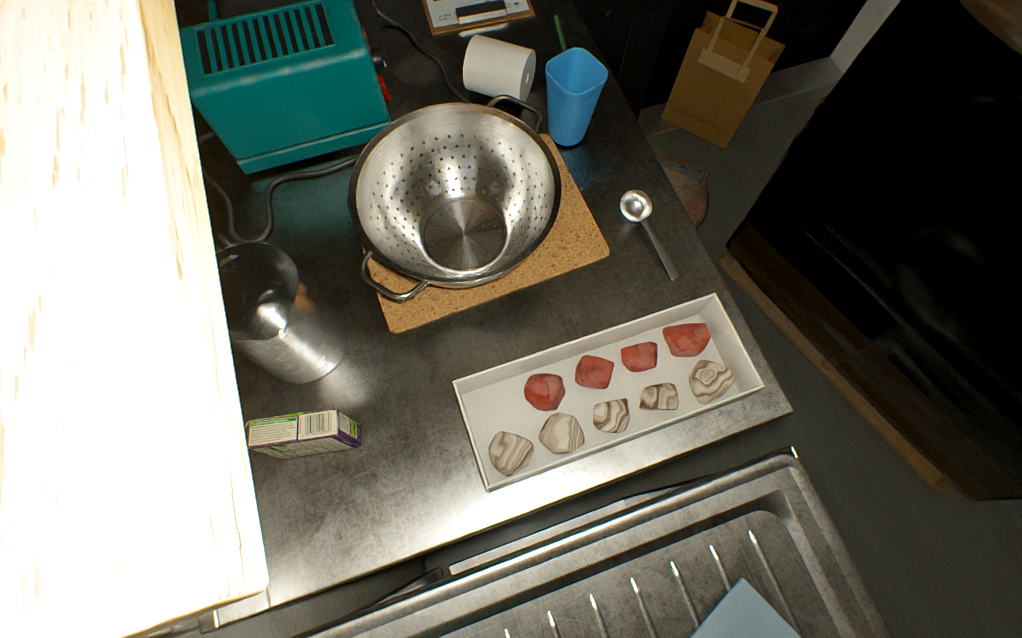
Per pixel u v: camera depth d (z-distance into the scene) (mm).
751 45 1559
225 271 484
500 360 571
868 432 1453
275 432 469
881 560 1334
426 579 1075
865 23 1780
